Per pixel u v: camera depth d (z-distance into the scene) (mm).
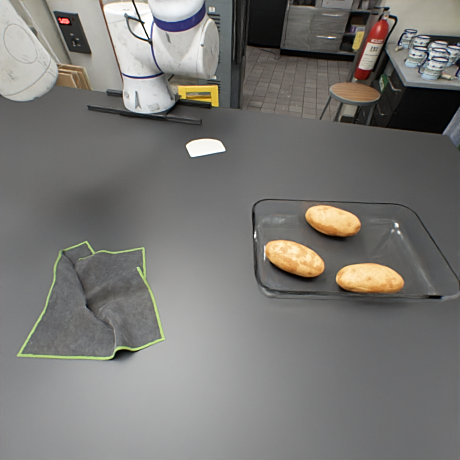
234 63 2159
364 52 2028
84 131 910
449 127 1446
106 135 897
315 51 4020
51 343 447
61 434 371
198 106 1056
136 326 469
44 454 358
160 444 366
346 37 4253
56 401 396
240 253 585
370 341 466
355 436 378
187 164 799
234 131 939
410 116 1667
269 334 469
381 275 479
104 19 1922
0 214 642
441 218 676
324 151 870
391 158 854
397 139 935
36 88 393
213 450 363
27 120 946
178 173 769
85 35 1990
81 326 458
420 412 400
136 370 425
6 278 528
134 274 508
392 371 435
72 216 644
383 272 483
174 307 498
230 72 2102
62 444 365
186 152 842
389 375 431
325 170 800
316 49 3980
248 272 553
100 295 492
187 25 704
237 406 397
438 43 1693
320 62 4021
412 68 1662
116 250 581
